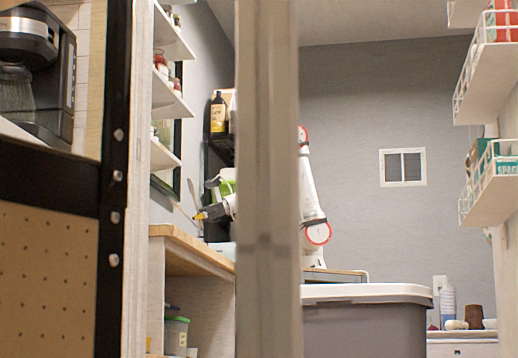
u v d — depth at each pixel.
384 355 2.104
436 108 6.319
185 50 4.157
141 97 2.428
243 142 0.573
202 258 3.539
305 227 3.878
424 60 6.412
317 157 6.400
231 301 4.069
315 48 6.584
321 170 6.373
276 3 0.590
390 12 6.017
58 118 2.275
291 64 0.582
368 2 5.860
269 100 0.584
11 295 0.800
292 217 0.558
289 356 0.538
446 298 5.626
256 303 0.549
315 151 6.412
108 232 0.909
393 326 2.110
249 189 0.565
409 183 6.232
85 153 2.387
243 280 0.553
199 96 5.534
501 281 2.015
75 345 0.855
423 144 6.279
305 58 6.581
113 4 0.959
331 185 6.336
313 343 2.163
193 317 4.085
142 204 2.368
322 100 6.486
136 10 2.438
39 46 2.185
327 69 6.531
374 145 6.342
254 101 0.578
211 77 5.876
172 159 3.816
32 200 0.835
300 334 0.569
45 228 0.843
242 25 0.590
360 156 6.344
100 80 2.426
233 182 5.398
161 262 3.013
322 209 6.310
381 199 6.249
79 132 2.382
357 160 6.341
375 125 6.373
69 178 0.877
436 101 6.330
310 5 5.902
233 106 5.660
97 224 0.900
